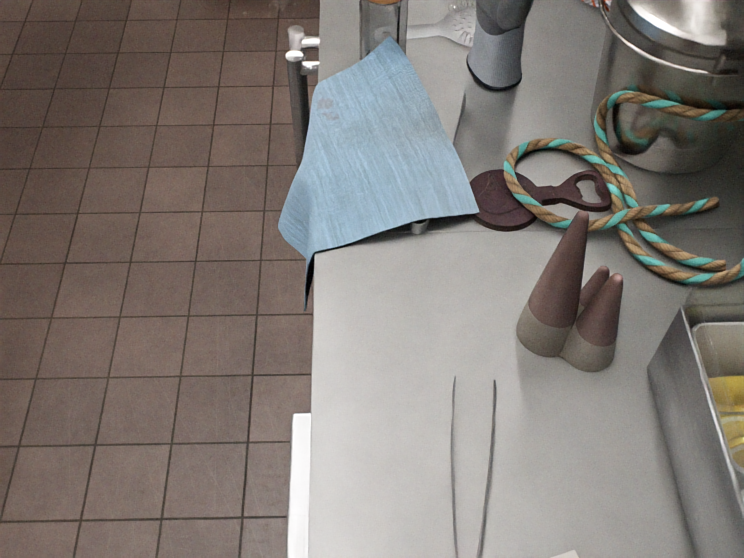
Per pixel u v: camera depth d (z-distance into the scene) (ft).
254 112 7.061
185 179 6.589
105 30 7.746
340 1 3.110
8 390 5.442
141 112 7.063
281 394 5.421
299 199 2.637
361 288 2.305
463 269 2.344
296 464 2.240
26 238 6.224
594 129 2.668
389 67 2.734
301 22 7.814
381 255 2.376
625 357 2.168
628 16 2.251
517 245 2.397
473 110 2.745
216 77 7.337
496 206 2.454
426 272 2.338
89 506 4.965
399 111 2.659
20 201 6.450
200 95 7.193
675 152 2.474
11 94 7.206
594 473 1.974
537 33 2.992
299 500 2.179
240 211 6.383
